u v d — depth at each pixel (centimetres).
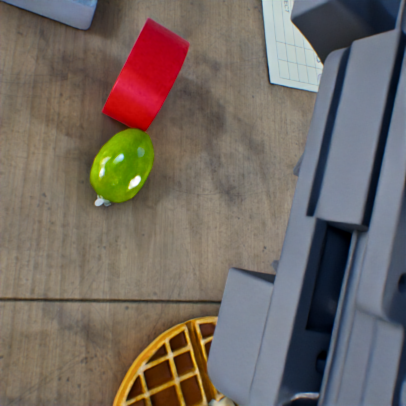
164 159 37.8
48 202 32.7
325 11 7.2
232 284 6.9
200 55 42.2
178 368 32.7
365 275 5.1
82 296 32.1
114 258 33.8
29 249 31.3
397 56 5.8
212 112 41.2
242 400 6.2
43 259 31.5
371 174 5.5
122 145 31.5
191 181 38.5
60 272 31.8
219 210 39.0
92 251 33.2
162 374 32.1
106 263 33.5
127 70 29.5
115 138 32.2
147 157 32.3
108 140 32.7
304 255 5.8
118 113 32.1
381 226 5.1
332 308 6.5
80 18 35.6
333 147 6.1
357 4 7.2
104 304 32.7
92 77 36.7
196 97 40.8
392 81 5.7
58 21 36.5
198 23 43.1
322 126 6.2
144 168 32.3
